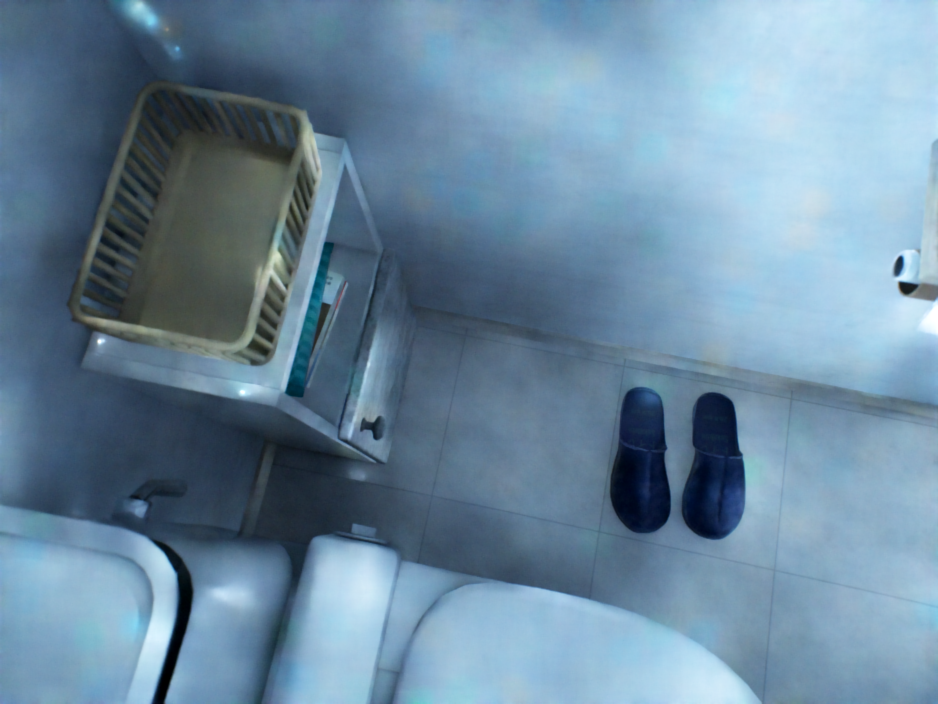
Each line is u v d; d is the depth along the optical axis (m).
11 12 0.520
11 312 0.567
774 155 0.621
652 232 0.810
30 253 0.575
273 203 0.684
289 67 0.640
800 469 1.282
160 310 0.661
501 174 0.748
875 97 0.529
